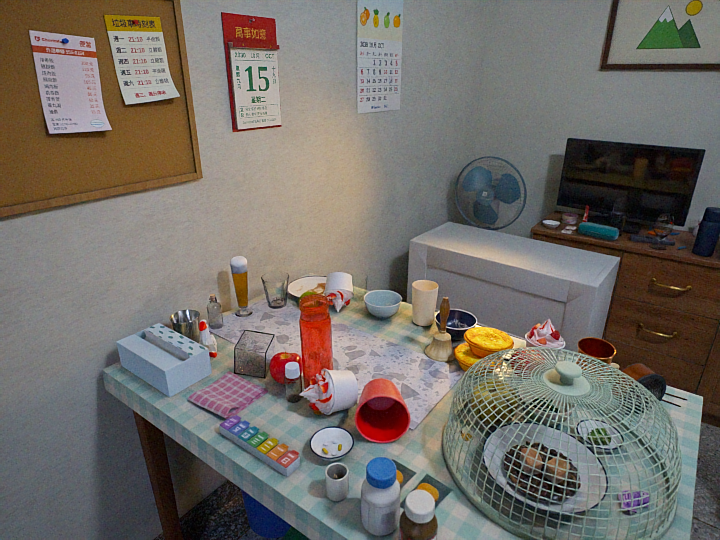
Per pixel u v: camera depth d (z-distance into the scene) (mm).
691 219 2188
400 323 1368
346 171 1790
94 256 1096
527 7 2317
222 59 1248
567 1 2210
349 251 1930
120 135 1068
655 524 721
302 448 912
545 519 770
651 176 2086
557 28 2269
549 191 2529
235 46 1242
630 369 996
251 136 1385
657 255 1943
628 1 2067
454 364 1177
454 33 2211
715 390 1990
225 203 1365
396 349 1235
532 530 751
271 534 1543
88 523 1246
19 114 906
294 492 816
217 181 1325
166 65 1117
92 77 993
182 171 1216
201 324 1145
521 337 1831
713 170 2083
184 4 1130
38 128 936
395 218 2167
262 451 875
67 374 1109
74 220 1042
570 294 1653
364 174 1889
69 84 961
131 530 1365
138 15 1040
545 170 2507
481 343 1114
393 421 964
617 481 842
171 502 1334
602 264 1773
